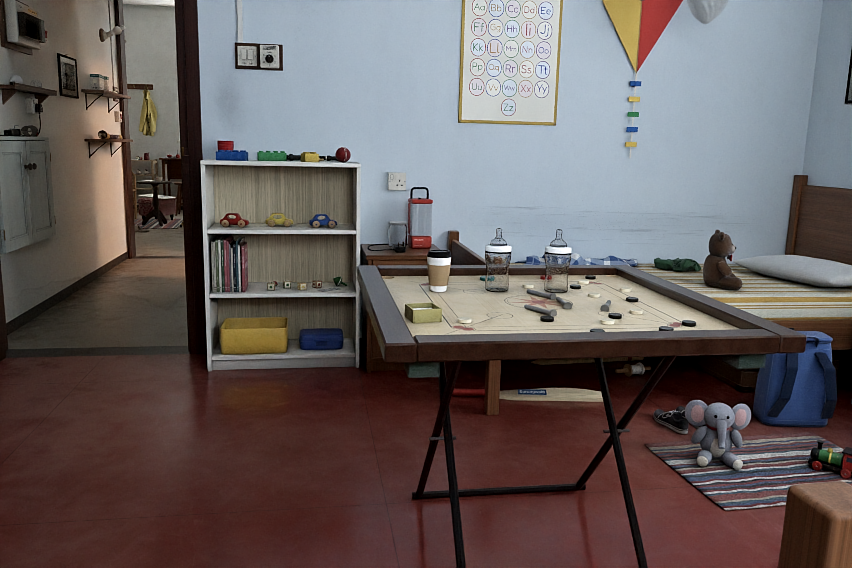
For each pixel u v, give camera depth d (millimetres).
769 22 3687
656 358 3658
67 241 4727
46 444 2463
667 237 3822
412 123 3496
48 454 2386
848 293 3078
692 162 3765
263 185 3428
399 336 1369
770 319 2985
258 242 3475
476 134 3556
